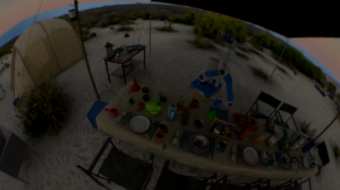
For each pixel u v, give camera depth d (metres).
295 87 4.025
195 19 10.531
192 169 1.559
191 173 1.511
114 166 1.135
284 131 1.229
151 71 3.467
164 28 8.228
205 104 1.585
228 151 1.076
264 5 1.151
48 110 1.581
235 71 4.044
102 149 1.081
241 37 7.068
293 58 7.021
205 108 1.529
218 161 0.999
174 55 4.472
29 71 2.033
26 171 0.915
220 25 6.770
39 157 1.230
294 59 6.823
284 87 3.757
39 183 0.901
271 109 2.620
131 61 3.291
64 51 3.097
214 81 1.587
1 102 1.733
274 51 8.607
